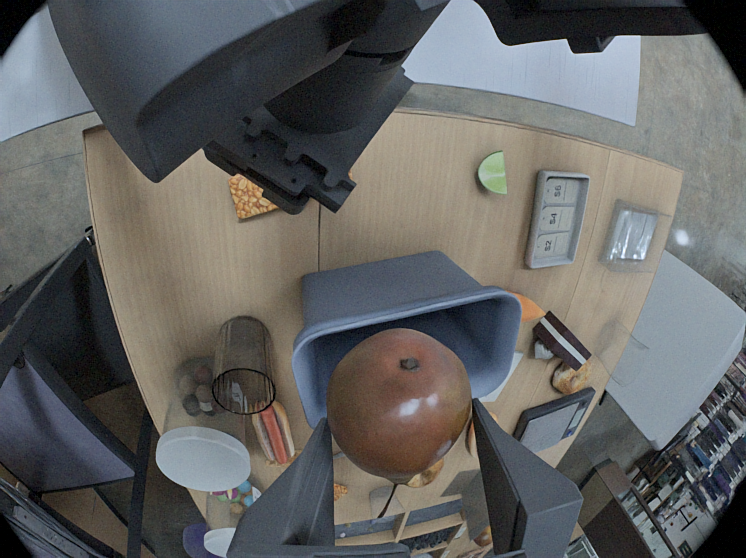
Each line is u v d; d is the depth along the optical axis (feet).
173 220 1.183
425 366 0.509
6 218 3.208
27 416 2.235
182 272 1.281
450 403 0.490
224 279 1.337
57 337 3.572
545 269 1.679
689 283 4.812
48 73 0.702
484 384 1.286
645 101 4.521
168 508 6.701
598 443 10.218
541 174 1.390
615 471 10.969
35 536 1.210
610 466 11.222
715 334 4.041
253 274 1.356
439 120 1.231
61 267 2.744
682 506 12.192
